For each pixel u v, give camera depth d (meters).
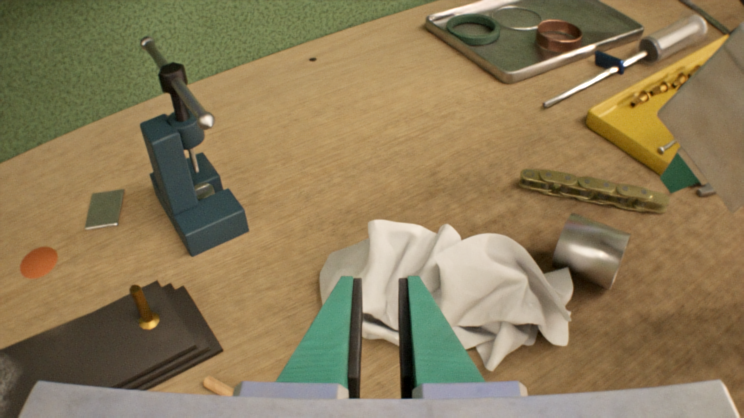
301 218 0.517
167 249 0.497
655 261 0.467
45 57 0.566
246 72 0.682
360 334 0.133
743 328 0.415
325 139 0.590
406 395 0.122
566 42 0.673
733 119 0.258
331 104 0.630
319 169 0.559
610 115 0.599
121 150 0.593
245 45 0.688
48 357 0.394
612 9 0.741
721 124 0.265
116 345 0.402
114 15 0.584
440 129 0.594
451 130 0.592
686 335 0.416
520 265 0.412
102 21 0.580
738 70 0.244
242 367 0.417
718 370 0.392
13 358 0.393
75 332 0.410
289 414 0.077
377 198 0.530
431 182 0.542
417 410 0.078
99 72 0.609
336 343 0.120
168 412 0.077
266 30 0.692
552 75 0.657
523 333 0.408
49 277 0.478
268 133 0.600
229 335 0.436
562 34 0.716
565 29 0.713
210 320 0.446
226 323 0.444
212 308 0.454
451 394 0.098
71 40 0.572
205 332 0.429
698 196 0.517
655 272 0.459
